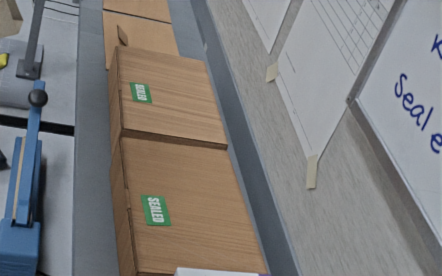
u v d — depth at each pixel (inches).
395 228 22.76
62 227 59.63
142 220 28.18
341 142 27.57
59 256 56.61
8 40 82.32
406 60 22.91
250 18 41.44
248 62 40.49
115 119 35.65
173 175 31.55
